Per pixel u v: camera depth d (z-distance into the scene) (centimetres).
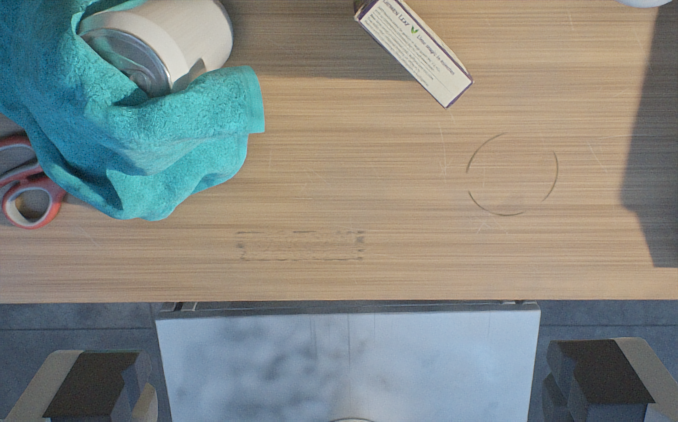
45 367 9.7
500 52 46.5
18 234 52.3
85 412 8.8
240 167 48.4
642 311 159.2
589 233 53.1
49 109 40.5
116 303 156.0
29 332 159.2
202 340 69.9
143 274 54.1
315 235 52.8
